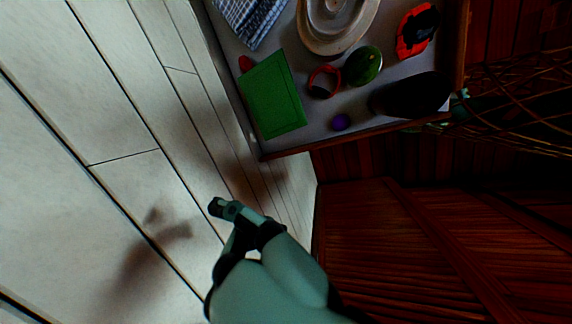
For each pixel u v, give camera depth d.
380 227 0.713
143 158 0.172
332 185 1.218
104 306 0.125
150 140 0.182
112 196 0.144
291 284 0.052
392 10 0.249
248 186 0.354
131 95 0.174
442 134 0.639
